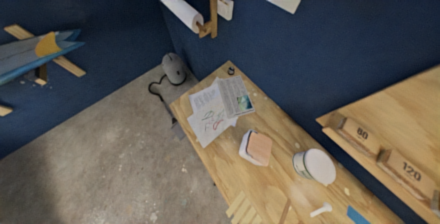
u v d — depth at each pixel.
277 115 0.660
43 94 1.298
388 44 0.277
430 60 0.246
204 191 1.242
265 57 0.585
